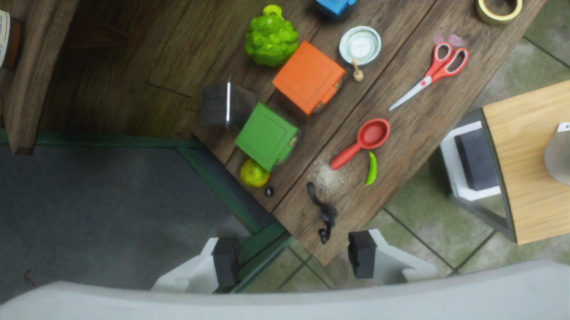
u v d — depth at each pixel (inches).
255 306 2.40
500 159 20.83
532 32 37.64
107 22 15.98
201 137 28.98
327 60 18.90
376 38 19.80
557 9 35.36
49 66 8.10
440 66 18.06
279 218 24.65
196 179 25.78
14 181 11.64
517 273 2.26
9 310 2.08
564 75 35.50
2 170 11.51
